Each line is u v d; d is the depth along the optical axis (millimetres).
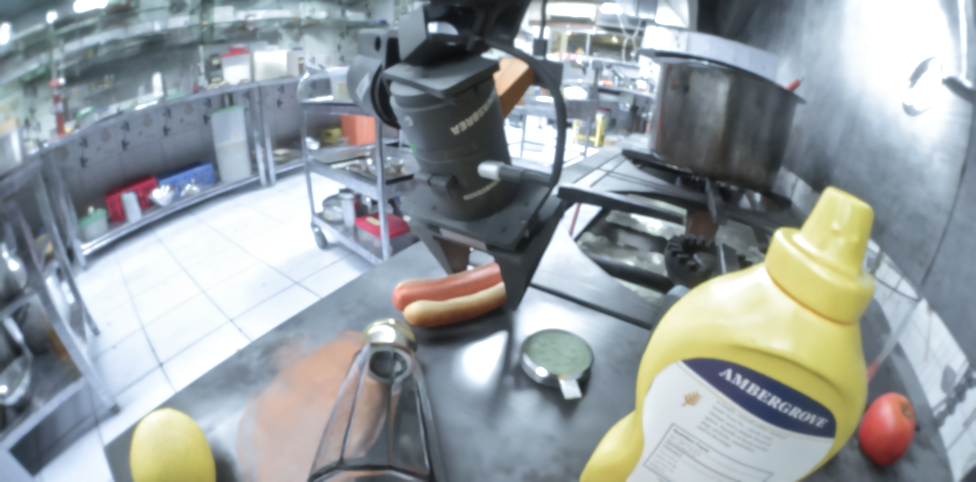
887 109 380
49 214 618
